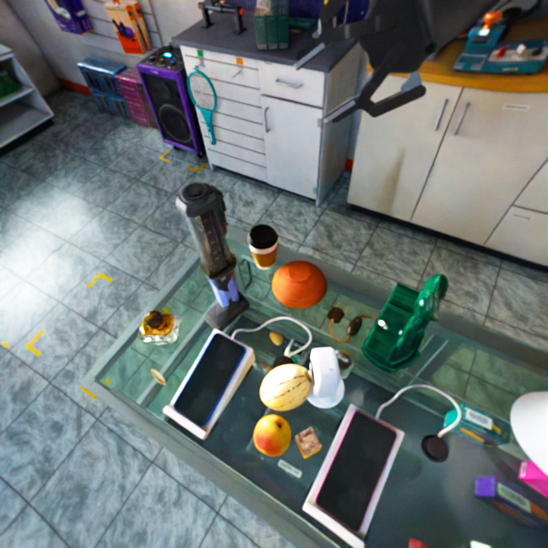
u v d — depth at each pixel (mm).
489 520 876
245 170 2336
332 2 344
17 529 1379
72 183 2584
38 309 1947
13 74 2854
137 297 1938
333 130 1905
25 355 1787
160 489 1389
